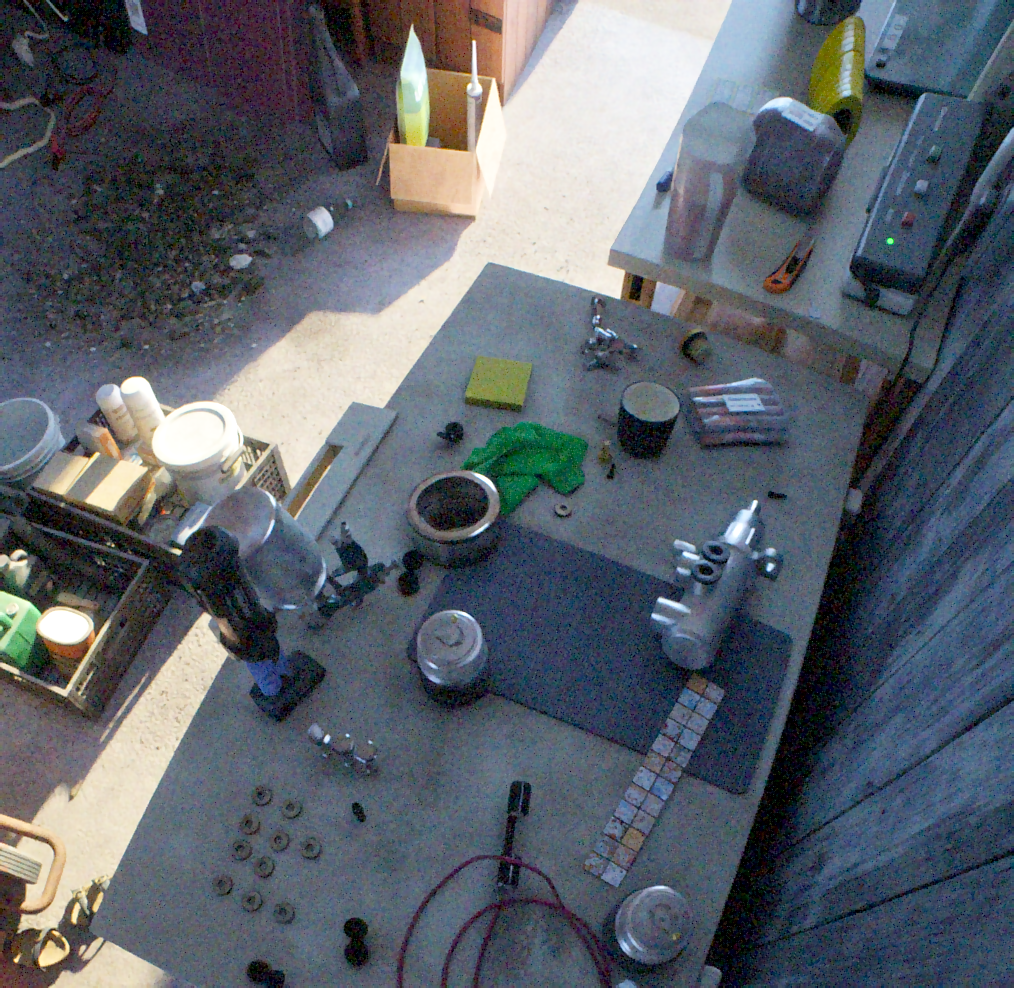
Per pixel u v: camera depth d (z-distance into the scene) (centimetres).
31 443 201.0
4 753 189.6
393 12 234.3
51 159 238.6
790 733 130.9
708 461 107.9
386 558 104.0
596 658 100.2
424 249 228.0
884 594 100.8
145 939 93.4
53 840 172.6
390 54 246.4
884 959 63.3
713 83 122.6
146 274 225.6
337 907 94.2
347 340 218.2
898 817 71.7
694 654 92.2
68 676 186.4
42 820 185.8
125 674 193.8
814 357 133.9
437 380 111.1
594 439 108.5
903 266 104.8
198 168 237.8
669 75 247.5
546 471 105.1
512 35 232.1
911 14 121.9
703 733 98.2
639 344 113.3
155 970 178.2
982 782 56.2
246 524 76.9
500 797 96.9
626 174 237.2
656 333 113.9
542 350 112.7
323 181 236.4
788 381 112.1
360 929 91.3
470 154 210.1
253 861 95.4
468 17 226.9
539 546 103.8
